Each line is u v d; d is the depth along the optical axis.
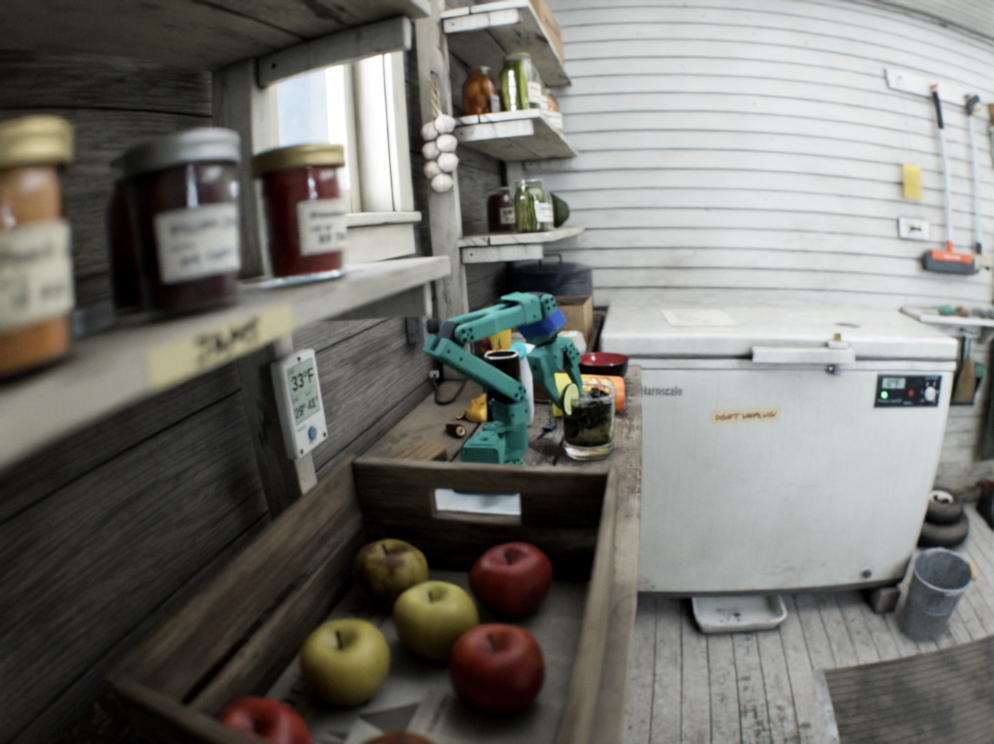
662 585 1.595
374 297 0.394
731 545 1.498
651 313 1.671
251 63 0.505
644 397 1.445
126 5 0.282
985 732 0.713
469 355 0.695
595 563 0.364
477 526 0.554
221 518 0.626
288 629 0.443
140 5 0.292
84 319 0.271
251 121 0.525
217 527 0.617
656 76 1.768
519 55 1.161
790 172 1.739
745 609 1.601
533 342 0.797
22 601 0.324
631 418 0.996
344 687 0.362
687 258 1.946
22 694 0.290
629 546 0.606
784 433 1.365
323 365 0.872
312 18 0.432
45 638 0.340
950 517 1.566
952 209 1.541
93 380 0.165
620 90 1.816
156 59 0.421
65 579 0.382
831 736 0.996
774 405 1.352
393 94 1.039
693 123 1.784
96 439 0.441
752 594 1.522
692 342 1.363
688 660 1.436
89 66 0.370
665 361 1.400
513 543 0.508
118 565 0.454
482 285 1.765
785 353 1.264
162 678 0.288
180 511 0.556
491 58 1.436
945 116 1.418
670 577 1.580
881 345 1.211
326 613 0.508
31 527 0.351
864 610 1.432
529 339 0.802
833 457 1.340
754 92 1.675
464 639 0.386
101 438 0.448
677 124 1.802
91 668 0.388
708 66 1.695
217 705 0.336
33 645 0.323
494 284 1.910
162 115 0.491
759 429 1.382
